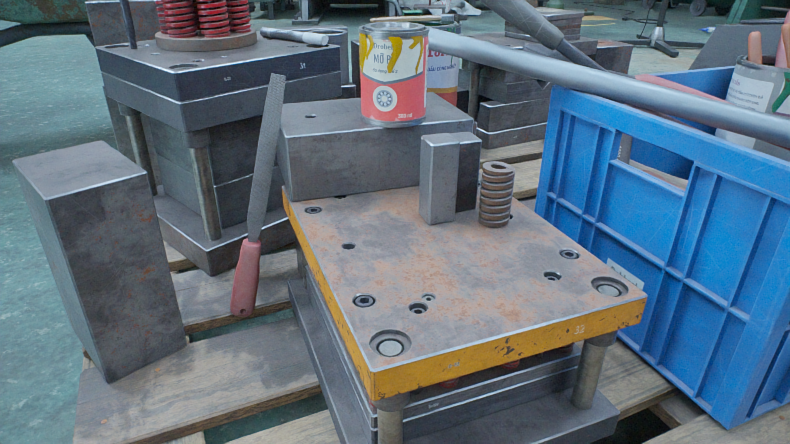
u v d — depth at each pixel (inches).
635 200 22.08
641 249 22.05
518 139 48.29
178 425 19.96
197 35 29.19
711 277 19.30
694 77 28.15
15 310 34.62
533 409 19.19
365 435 18.14
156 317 22.22
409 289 16.85
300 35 30.73
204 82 24.92
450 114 23.94
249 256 24.42
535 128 48.73
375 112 22.12
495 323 15.35
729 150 17.46
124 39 34.65
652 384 21.88
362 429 18.37
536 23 24.02
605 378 22.18
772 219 16.82
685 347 20.95
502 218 20.34
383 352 14.52
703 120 21.61
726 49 32.91
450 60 39.61
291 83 28.55
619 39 138.82
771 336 17.32
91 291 19.87
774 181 16.25
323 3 205.20
